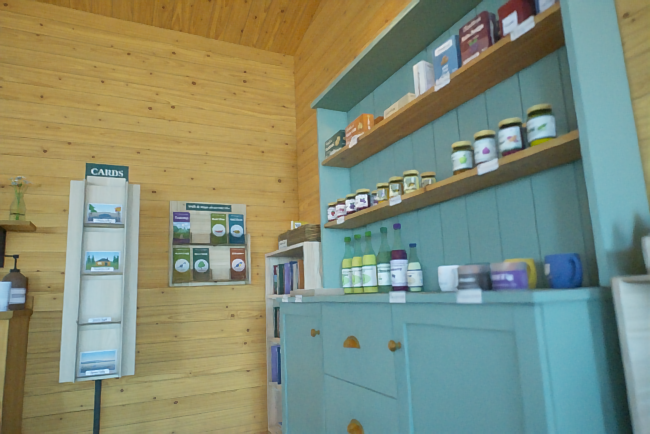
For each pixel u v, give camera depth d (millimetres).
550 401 807
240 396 2758
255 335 2864
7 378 1922
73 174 2555
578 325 874
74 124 2602
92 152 2619
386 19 2169
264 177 3079
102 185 2098
